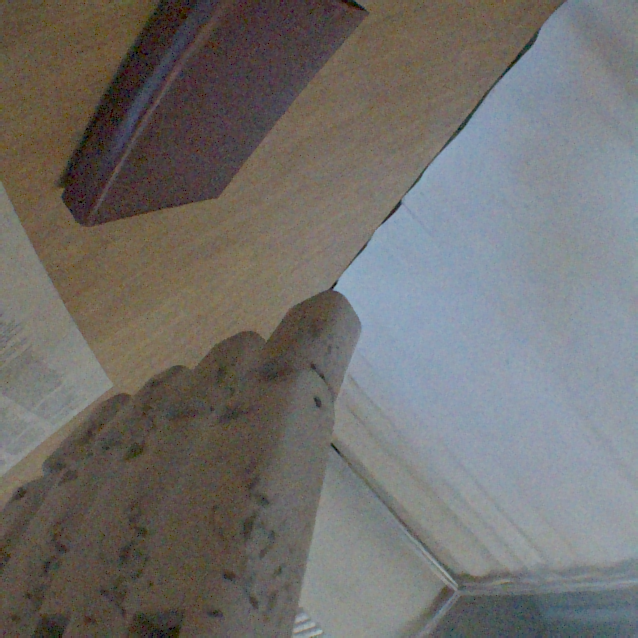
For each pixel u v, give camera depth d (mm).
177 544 53
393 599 1165
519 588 991
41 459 451
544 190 572
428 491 1093
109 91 158
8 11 99
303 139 316
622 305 578
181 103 160
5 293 204
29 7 103
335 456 1240
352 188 490
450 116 515
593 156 503
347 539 1194
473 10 310
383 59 292
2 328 223
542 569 960
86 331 309
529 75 506
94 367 371
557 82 493
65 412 399
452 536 1129
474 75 446
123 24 136
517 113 530
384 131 412
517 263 640
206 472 63
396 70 320
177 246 313
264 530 53
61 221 199
